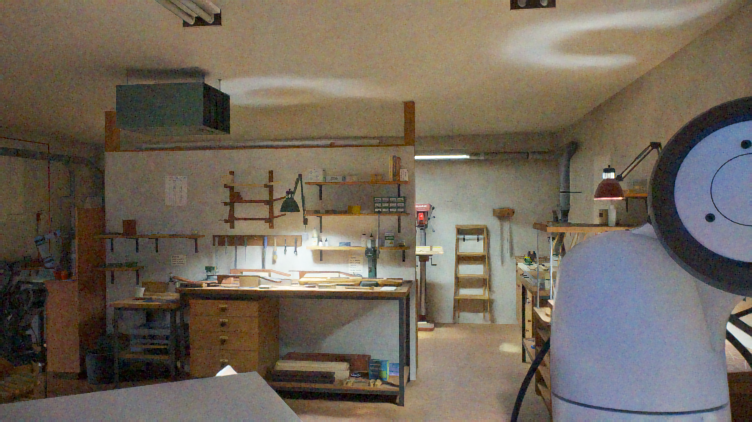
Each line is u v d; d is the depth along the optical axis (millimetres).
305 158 5212
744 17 2661
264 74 4009
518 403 478
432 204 7591
